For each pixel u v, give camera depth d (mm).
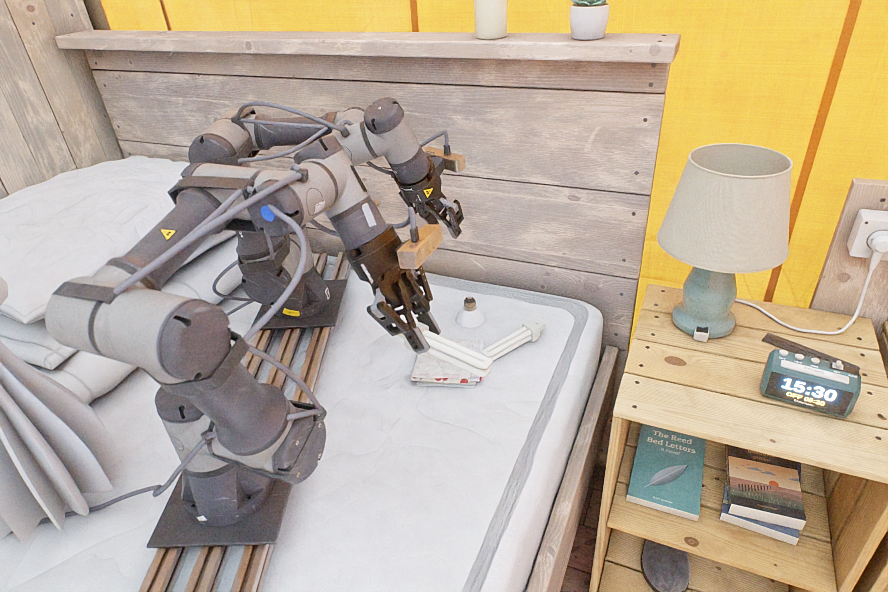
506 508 850
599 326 1234
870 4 924
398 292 767
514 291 1338
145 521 870
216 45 1281
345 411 1045
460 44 1058
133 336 517
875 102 988
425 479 906
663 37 971
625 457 1204
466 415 1013
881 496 850
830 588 953
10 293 1000
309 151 706
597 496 1498
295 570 788
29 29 1438
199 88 1453
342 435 996
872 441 847
